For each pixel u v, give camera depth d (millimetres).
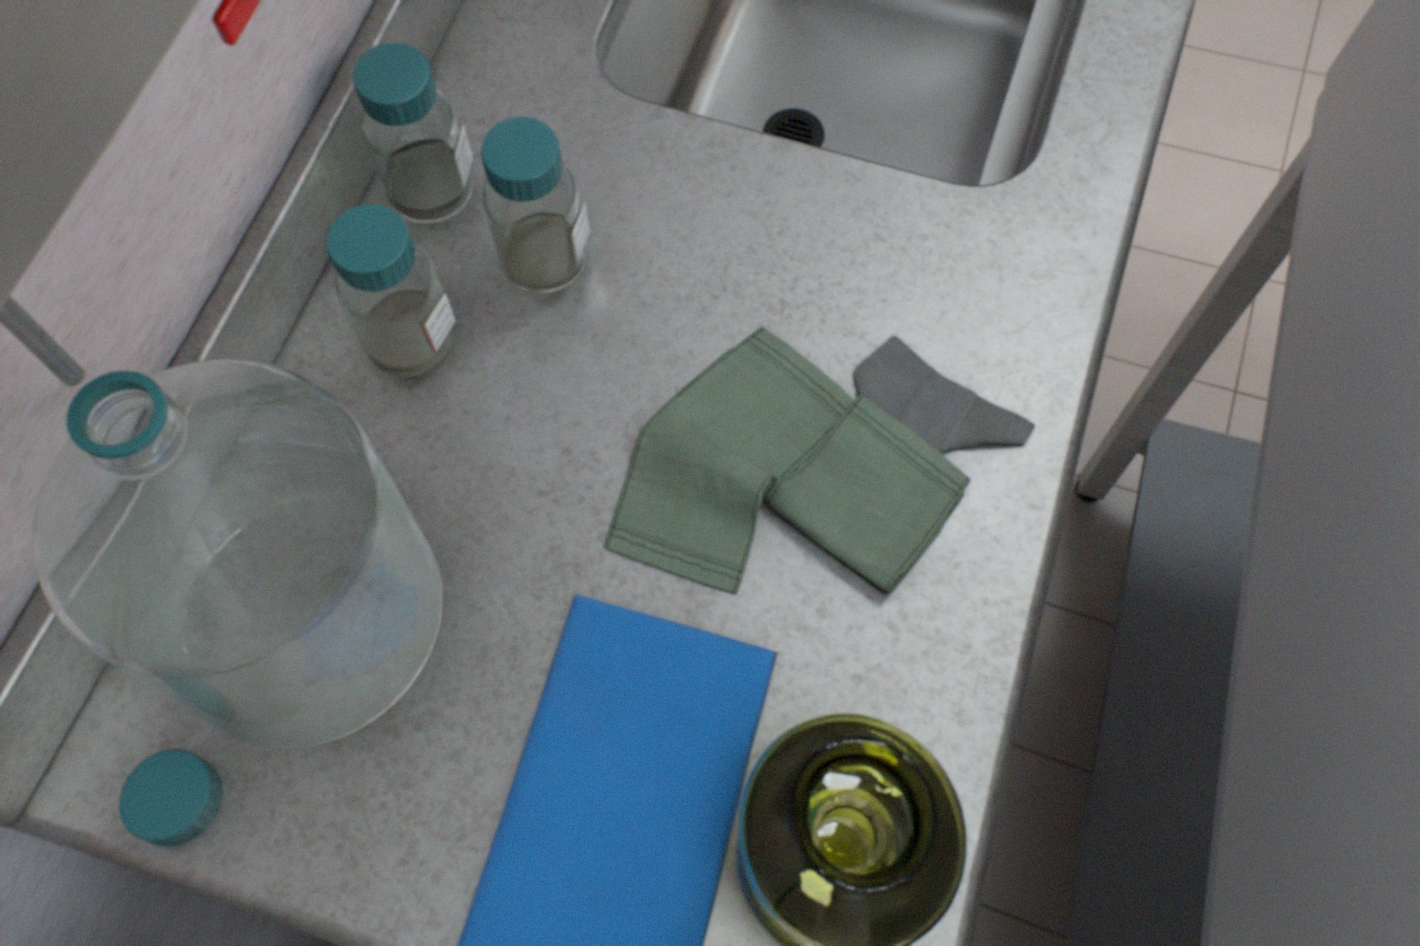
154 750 893
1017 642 912
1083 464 1925
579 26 1147
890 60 1513
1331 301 954
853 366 1004
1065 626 1825
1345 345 899
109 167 797
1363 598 757
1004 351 1007
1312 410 927
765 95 1497
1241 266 1333
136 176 824
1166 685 1560
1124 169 1074
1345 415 862
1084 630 1822
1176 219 2097
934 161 1454
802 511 936
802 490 943
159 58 459
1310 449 909
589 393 998
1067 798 1731
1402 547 726
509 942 831
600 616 917
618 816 863
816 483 952
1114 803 1505
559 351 1014
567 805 865
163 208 859
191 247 902
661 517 952
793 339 1015
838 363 1005
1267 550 940
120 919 1108
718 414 986
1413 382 772
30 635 835
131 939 1139
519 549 946
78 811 878
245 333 958
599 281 1040
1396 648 701
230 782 883
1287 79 2204
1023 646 911
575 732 884
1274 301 2032
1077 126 1093
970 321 1019
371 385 1004
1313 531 861
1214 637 1583
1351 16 2253
